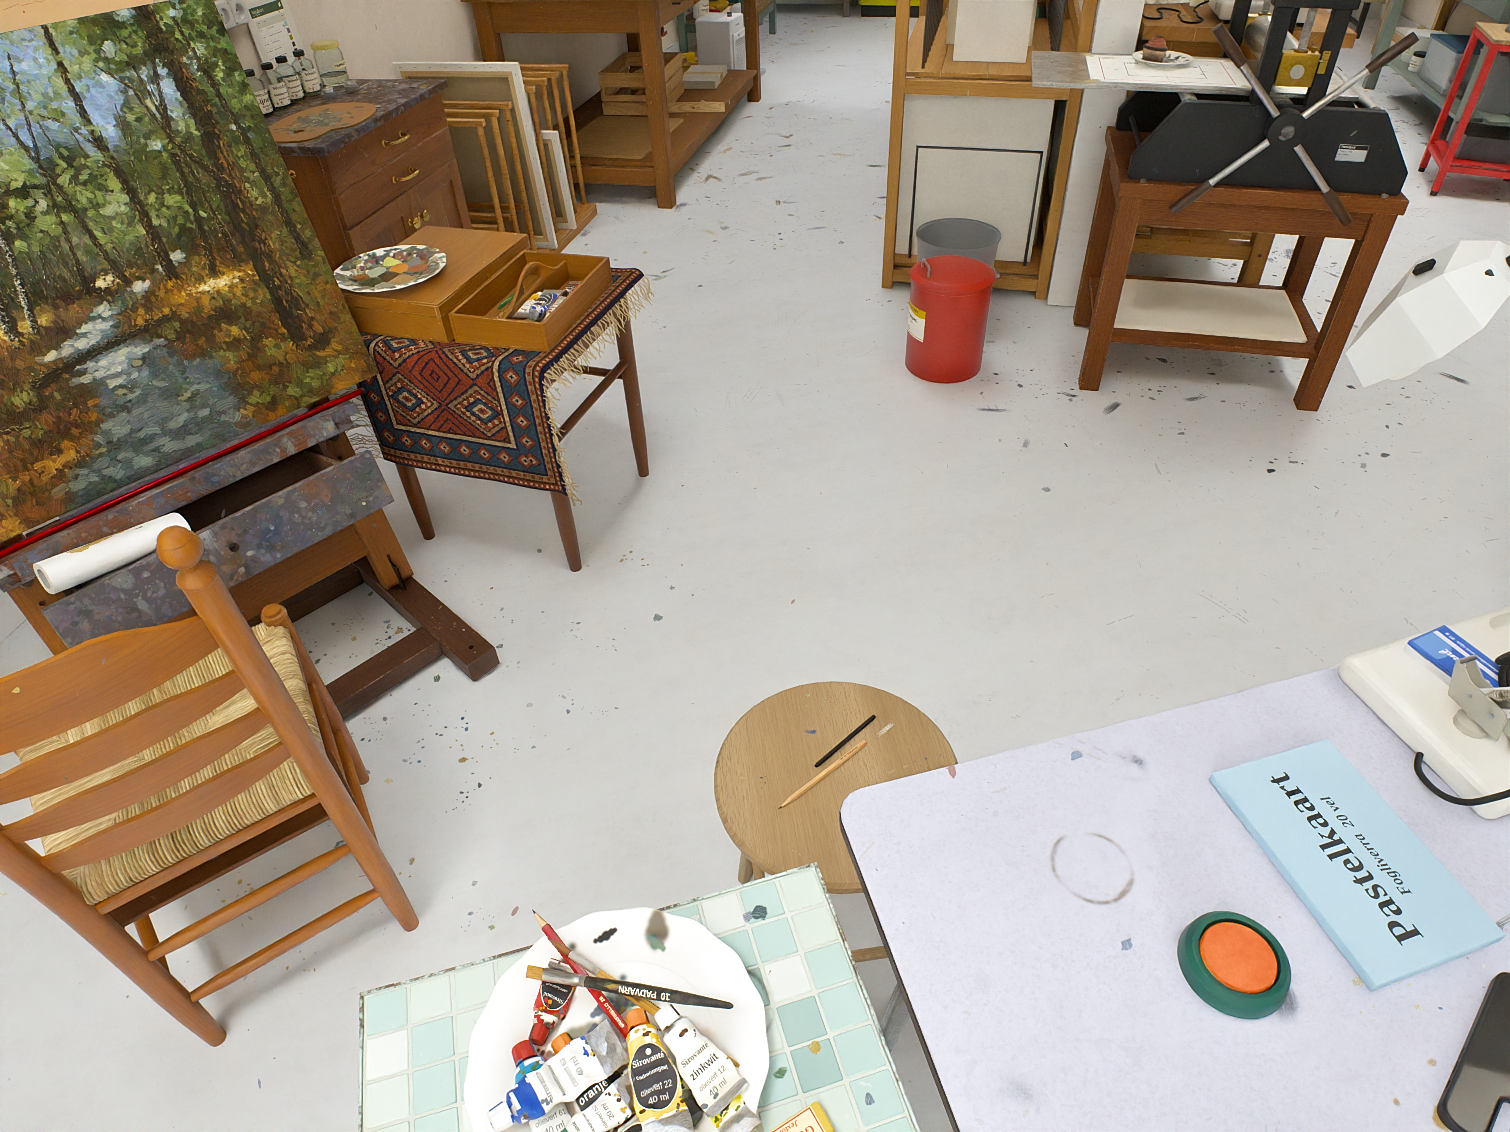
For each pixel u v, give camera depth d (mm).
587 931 790
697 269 3566
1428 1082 655
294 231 1744
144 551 1535
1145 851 810
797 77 5784
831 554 2256
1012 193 3185
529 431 1920
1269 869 792
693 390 2870
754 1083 691
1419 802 836
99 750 966
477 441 1989
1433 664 906
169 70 1543
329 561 1981
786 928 810
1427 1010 694
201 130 1598
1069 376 2867
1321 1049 677
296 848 1674
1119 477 2459
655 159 3938
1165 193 2369
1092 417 2686
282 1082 1363
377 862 1403
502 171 3295
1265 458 2506
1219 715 922
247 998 1463
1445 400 2707
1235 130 2257
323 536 1727
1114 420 2670
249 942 1536
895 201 3165
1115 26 2641
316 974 1492
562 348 1883
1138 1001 711
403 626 2111
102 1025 1431
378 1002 768
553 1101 669
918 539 2289
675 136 4307
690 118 4528
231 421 1742
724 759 1230
